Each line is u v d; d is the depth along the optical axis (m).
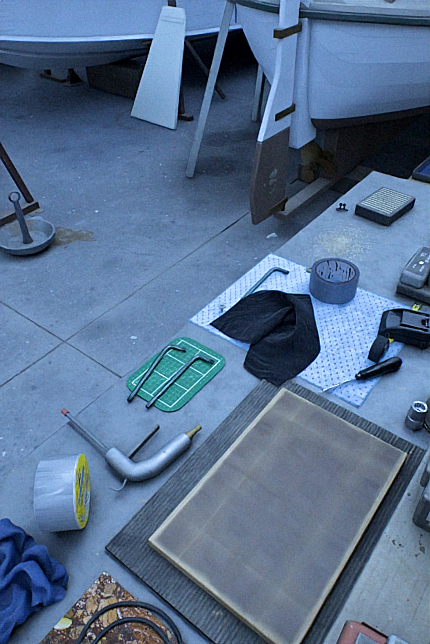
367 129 3.382
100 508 0.794
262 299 1.176
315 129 2.802
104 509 0.793
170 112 4.353
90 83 5.316
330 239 1.373
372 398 0.953
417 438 0.884
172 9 4.009
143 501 0.802
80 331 2.459
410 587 0.333
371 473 0.800
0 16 3.758
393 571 0.341
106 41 4.137
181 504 0.766
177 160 3.928
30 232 3.081
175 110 4.312
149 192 3.533
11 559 0.704
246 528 0.736
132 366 2.272
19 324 2.499
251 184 2.577
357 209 1.460
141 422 0.919
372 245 1.347
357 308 1.151
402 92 2.551
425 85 2.535
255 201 2.637
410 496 0.381
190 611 0.671
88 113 4.751
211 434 0.885
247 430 0.867
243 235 3.090
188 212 3.313
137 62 5.012
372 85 2.484
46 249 3.005
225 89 5.230
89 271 2.829
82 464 0.769
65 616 0.676
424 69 2.425
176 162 3.901
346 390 0.968
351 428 0.866
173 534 0.731
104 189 3.578
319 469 0.807
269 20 2.520
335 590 0.689
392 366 0.991
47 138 4.304
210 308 1.158
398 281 1.226
